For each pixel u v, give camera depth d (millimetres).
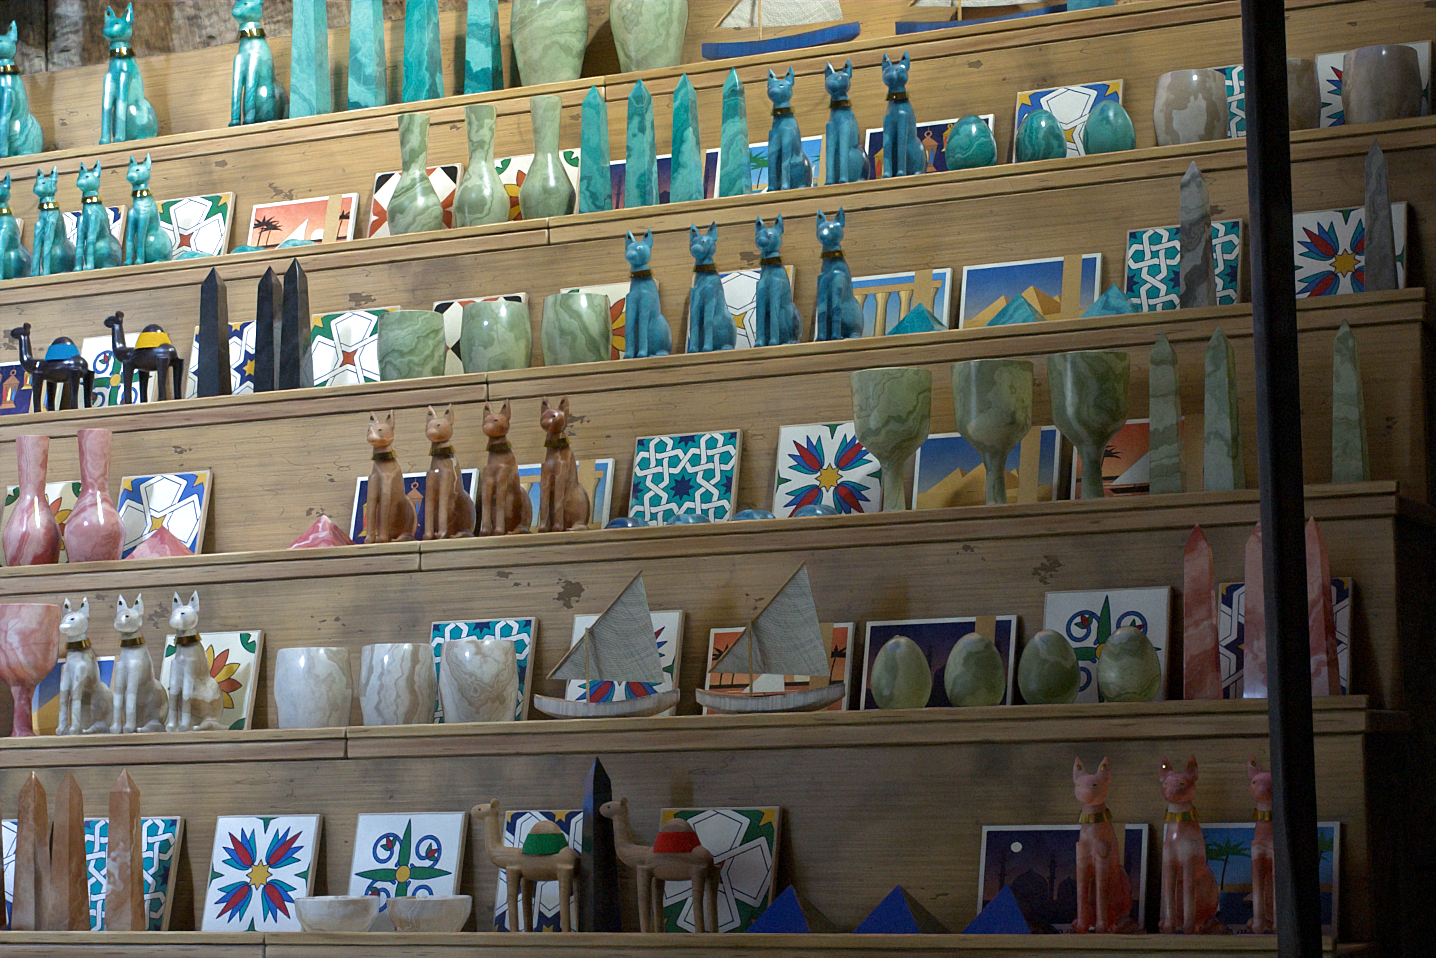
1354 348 2677
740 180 3260
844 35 3386
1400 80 2938
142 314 3563
